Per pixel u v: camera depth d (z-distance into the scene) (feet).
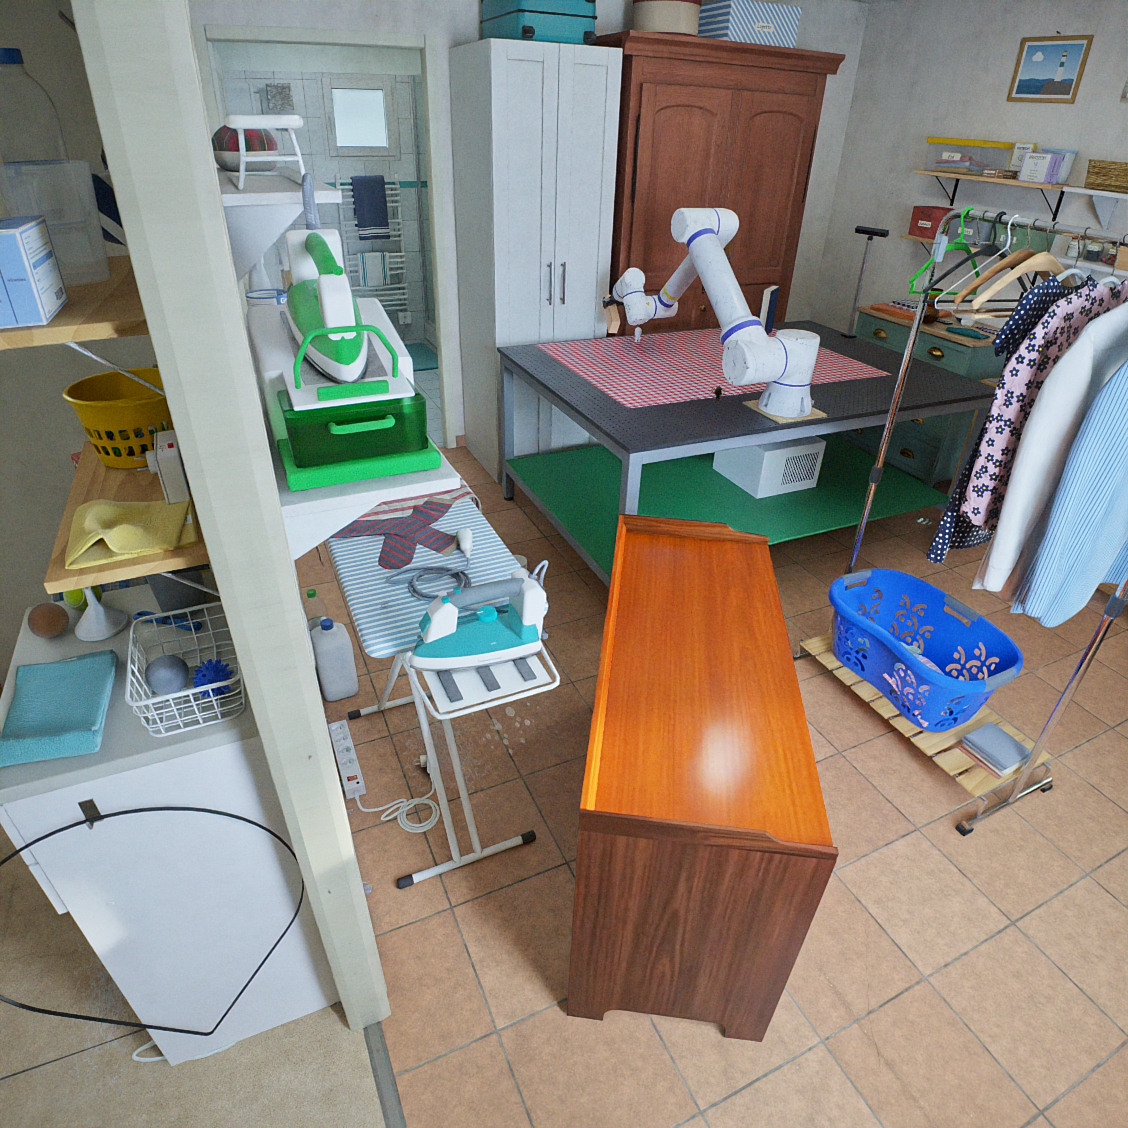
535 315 11.482
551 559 10.682
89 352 2.690
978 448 5.981
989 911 5.973
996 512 5.890
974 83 11.691
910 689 7.331
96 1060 4.784
